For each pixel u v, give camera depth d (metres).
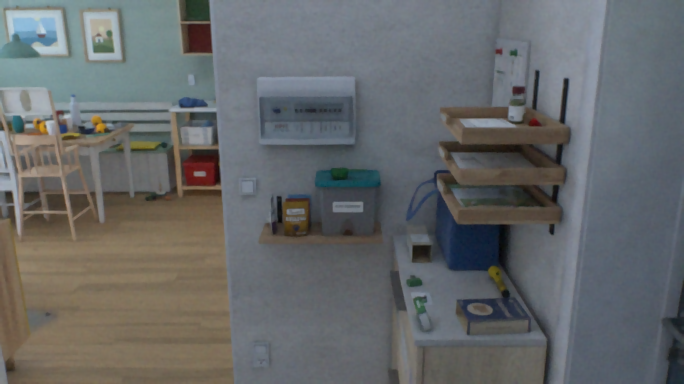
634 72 1.289
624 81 1.295
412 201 2.194
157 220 5.328
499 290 1.894
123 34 6.088
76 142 5.008
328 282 2.453
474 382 1.646
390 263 2.427
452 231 2.004
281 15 2.158
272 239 2.201
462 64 2.203
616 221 1.385
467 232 2.003
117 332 3.434
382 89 2.230
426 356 1.624
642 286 1.431
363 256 2.419
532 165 1.664
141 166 6.070
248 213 2.371
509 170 1.501
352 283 2.453
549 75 1.631
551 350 1.624
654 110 1.312
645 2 1.249
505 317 1.632
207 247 4.696
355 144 2.290
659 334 1.458
